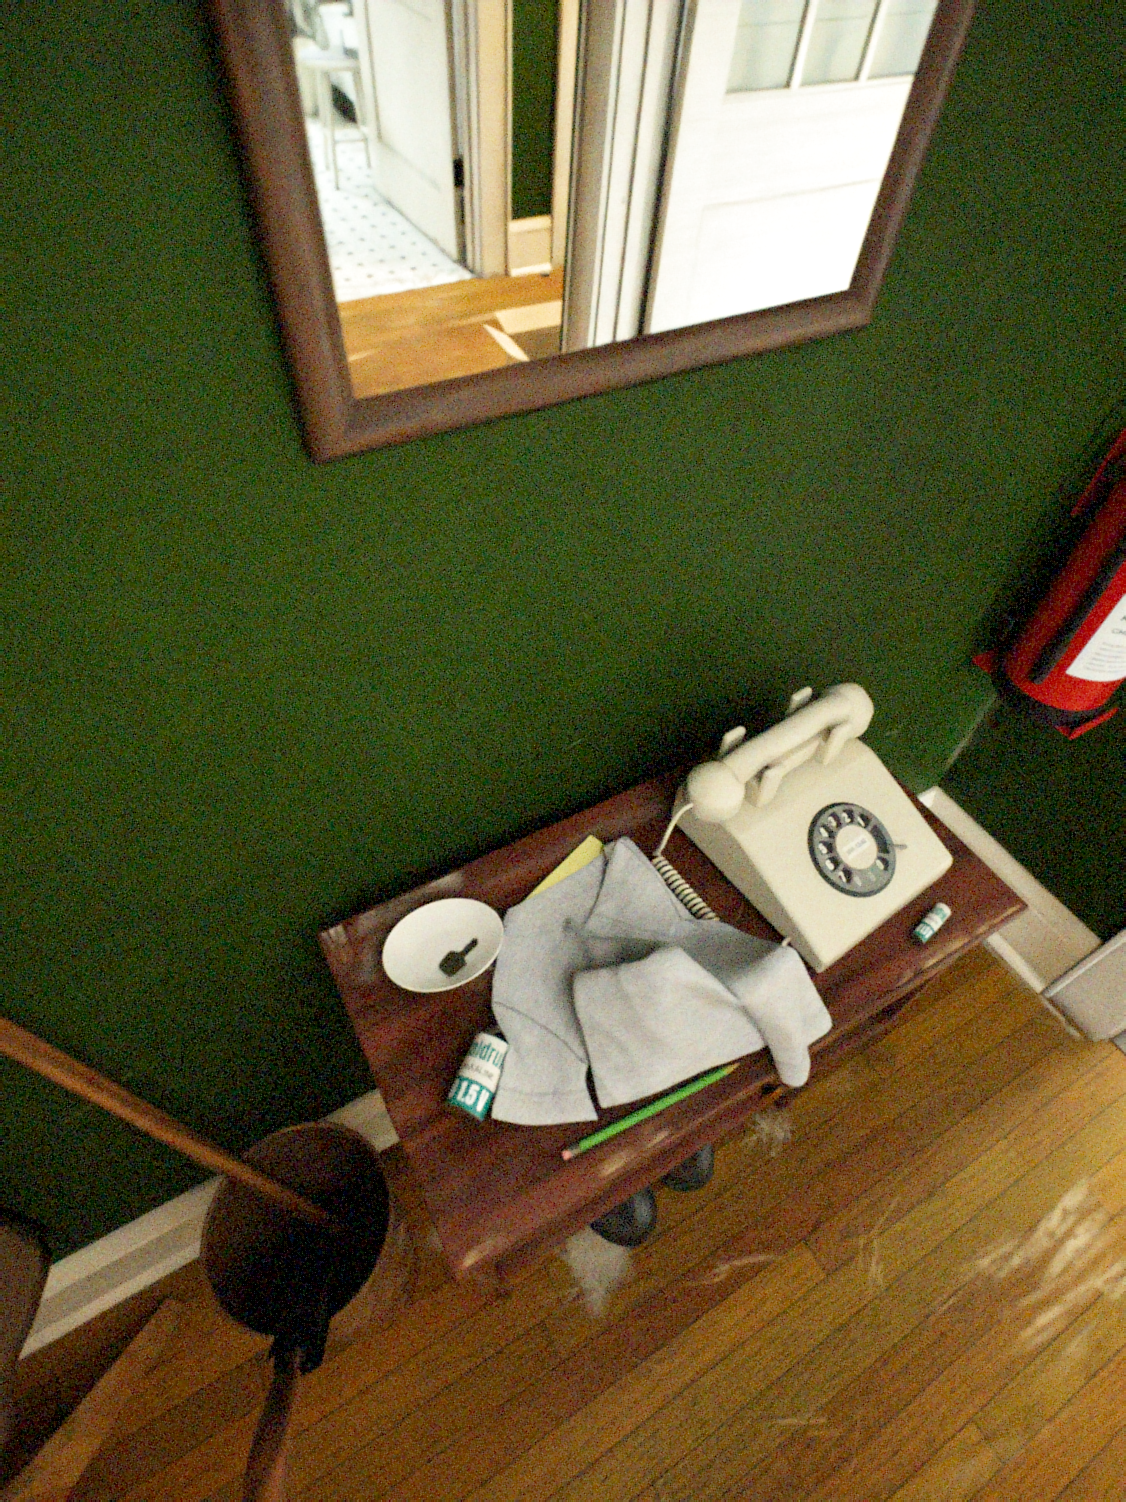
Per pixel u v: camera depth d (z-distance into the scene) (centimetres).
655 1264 122.3
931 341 64.9
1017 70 50.9
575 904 75.1
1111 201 64.2
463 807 77.8
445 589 56.8
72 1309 113.2
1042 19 49.3
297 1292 77.9
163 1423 108.7
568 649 68.8
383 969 71.3
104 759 52.1
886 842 76.1
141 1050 78.9
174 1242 115.3
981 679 129.2
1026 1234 127.0
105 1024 72.8
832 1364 115.6
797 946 72.5
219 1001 79.9
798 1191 129.5
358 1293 82.4
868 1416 112.1
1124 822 127.5
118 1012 72.5
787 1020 62.7
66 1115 80.3
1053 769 135.3
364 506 48.8
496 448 50.7
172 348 37.6
